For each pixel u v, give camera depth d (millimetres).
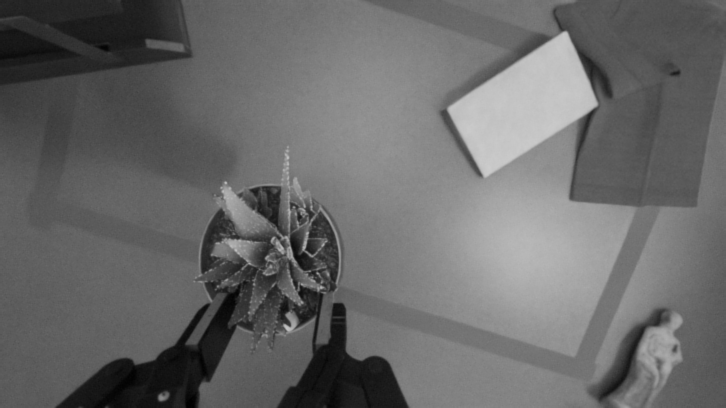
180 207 448
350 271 466
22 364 474
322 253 192
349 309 473
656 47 415
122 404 121
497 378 493
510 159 434
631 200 452
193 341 136
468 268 469
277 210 197
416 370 488
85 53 360
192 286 464
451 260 467
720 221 467
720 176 459
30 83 423
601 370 494
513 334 484
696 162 452
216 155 440
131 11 406
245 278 159
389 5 420
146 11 406
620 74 413
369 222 457
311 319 186
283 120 436
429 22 423
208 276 166
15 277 456
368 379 118
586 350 489
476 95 413
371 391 114
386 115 438
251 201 190
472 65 432
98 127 432
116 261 457
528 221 461
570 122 429
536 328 483
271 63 426
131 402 122
